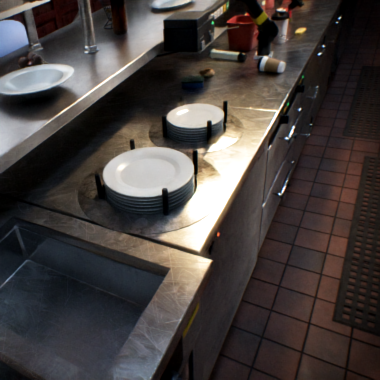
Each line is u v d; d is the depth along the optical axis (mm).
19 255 1265
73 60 1649
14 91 1304
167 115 1472
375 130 2960
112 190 1151
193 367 1247
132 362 757
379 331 1684
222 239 1238
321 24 2261
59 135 1612
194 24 1563
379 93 3411
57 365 777
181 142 1412
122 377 736
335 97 3487
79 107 1290
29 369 779
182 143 1398
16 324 1091
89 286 1162
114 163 1256
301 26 2288
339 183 2525
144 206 1104
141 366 748
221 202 1106
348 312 1778
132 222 1090
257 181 1532
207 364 1398
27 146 1122
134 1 2484
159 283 987
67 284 1182
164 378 866
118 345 990
